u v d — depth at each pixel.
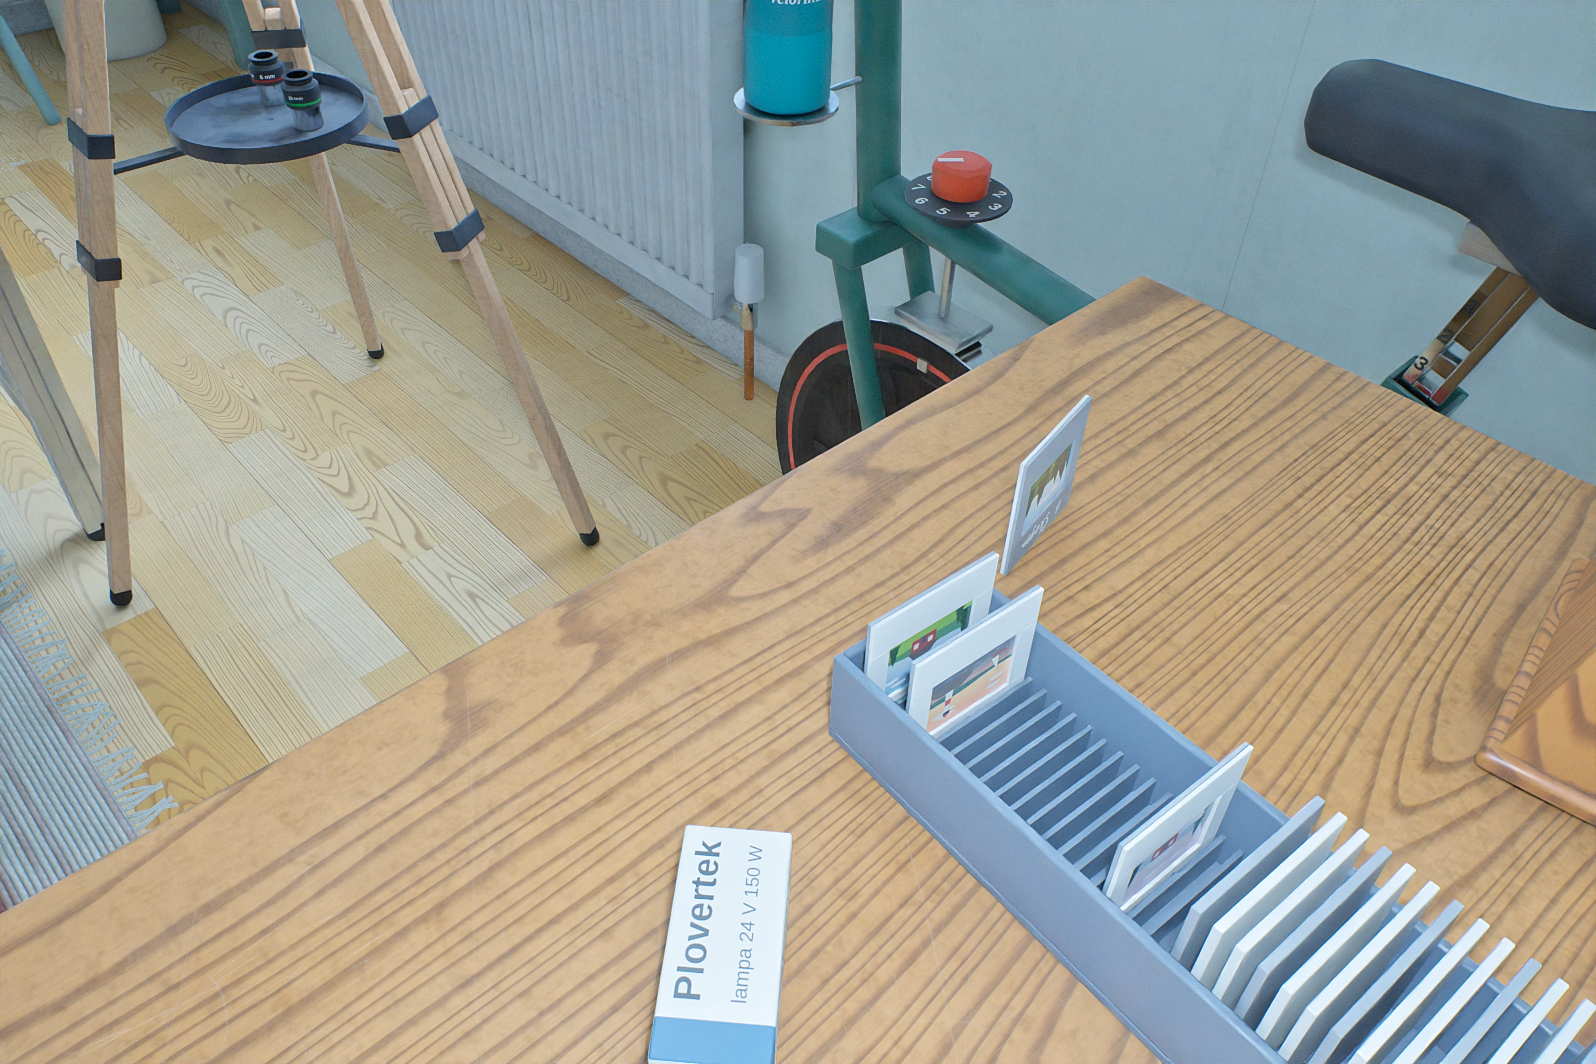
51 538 1.602
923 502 0.462
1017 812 0.342
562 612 0.415
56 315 2.006
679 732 0.377
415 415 1.822
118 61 2.820
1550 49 0.924
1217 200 1.190
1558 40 0.918
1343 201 1.096
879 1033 0.307
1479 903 0.338
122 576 1.485
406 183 2.390
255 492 1.681
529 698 0.386
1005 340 1.488
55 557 1.576
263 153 1.257
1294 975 0.263
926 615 0.353
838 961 0.321
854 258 1.086
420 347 1.959
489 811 0.354
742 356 1.917
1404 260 1.078
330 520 1.641
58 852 1.243
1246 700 0.392
